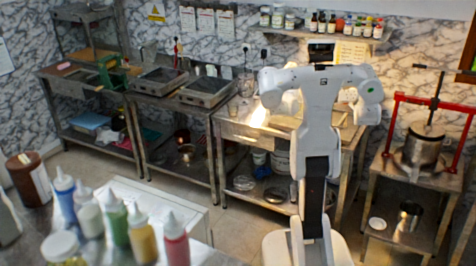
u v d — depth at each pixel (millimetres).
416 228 2432
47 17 3514
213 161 2913
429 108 2314
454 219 2664
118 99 4194
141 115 4132
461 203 2710
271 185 3017
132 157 3435
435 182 2365
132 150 3529
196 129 3808
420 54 2439
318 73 1642
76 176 3592
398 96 2372
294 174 1848
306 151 1795
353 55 2642
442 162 2516
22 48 3375
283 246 2281
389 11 2408
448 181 2369
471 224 2102
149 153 3501
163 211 1281
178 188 3375
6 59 3239
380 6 2420
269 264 2173
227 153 3381
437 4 2261
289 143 3052
